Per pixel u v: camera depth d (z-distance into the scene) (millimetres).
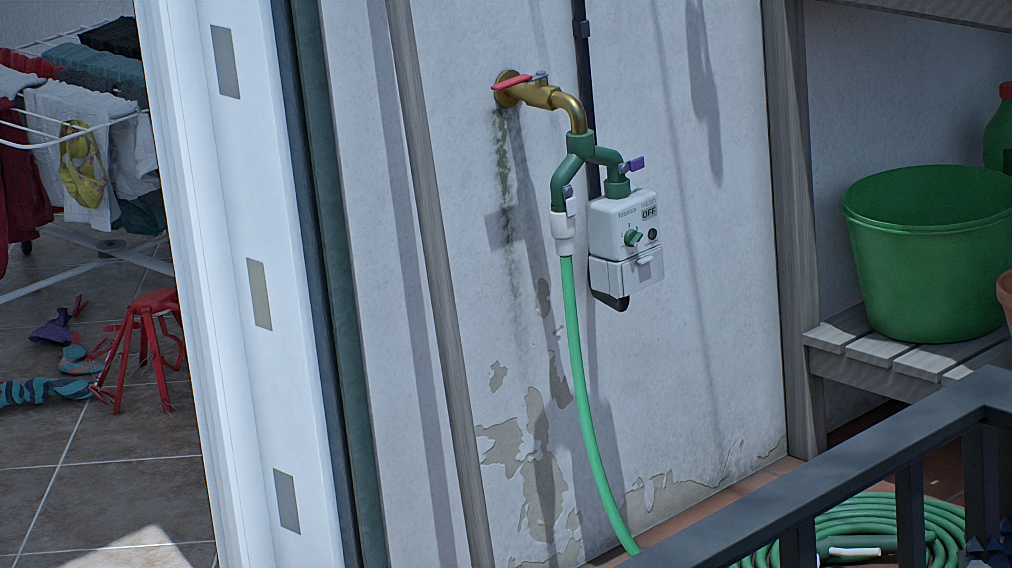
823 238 4001
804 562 1834
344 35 3254
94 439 4361
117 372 4628
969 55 4160
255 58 3307
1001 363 3764
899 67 4042
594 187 3600
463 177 3447
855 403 4146
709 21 3717
